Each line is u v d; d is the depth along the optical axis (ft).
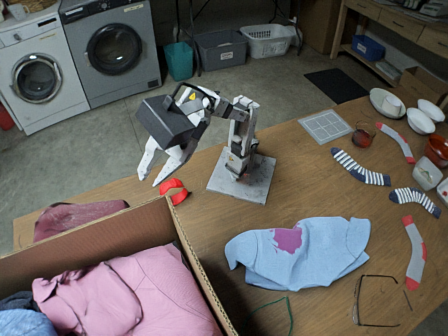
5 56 4.659
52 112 6.470
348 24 8.445
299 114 6.814
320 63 8.735
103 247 1.346
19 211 4.933
